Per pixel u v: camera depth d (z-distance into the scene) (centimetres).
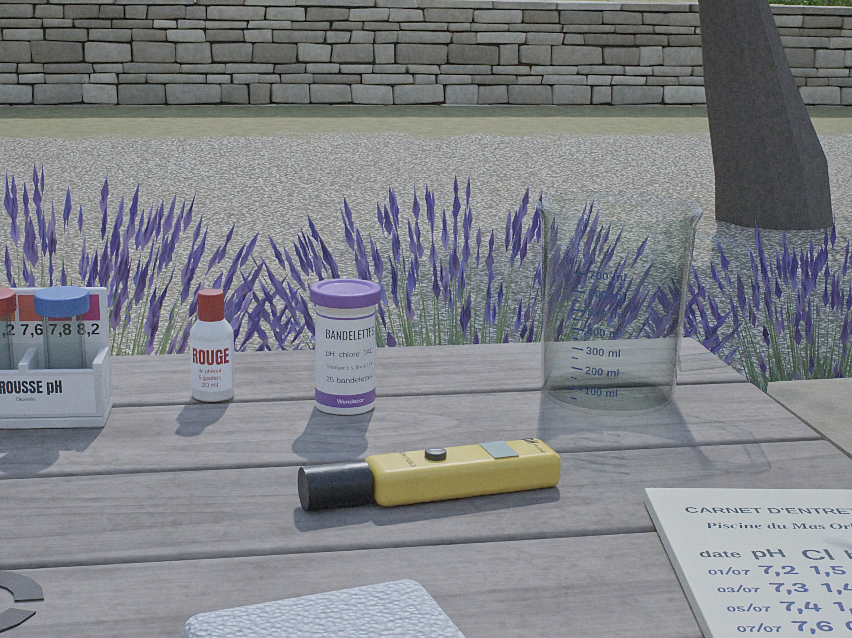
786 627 58.4
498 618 60.6
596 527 70.6
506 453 74.8
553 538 69.3
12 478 76.1
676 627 60.1
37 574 63.9
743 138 580.4
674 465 79.6
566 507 73.1
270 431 83.9
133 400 89.1
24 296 84.6
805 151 580.1
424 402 90.0
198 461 78.6
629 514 72.4
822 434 156.5
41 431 83.0
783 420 87.8
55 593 62.0
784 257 254.7
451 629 53.3
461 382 94.4
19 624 59.0
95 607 60.8
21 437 81.8
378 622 53.6
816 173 583.4
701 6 574.3
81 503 72.2
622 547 68.2
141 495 73.5
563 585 64.0
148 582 63.3
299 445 81.6
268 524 70.1
